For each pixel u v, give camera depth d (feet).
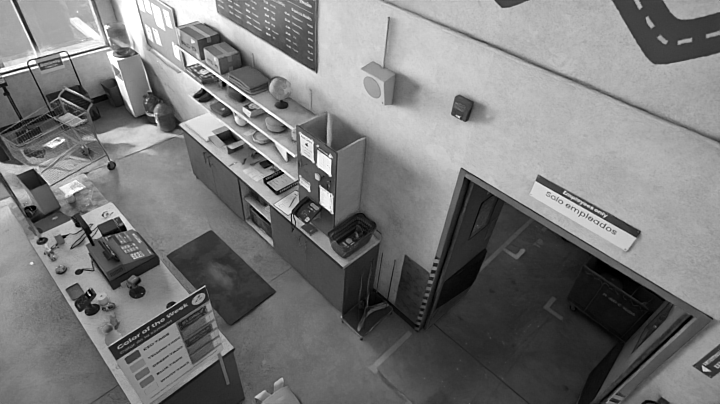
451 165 10.591
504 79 8.574
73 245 13.342
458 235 12.105
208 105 17.060
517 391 14.026
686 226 7.441
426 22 9.157
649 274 8.294
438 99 9.955
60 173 19.790
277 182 15.830
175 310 8.910
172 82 20.862
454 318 15.753
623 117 7.356
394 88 10.771
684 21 6.217
